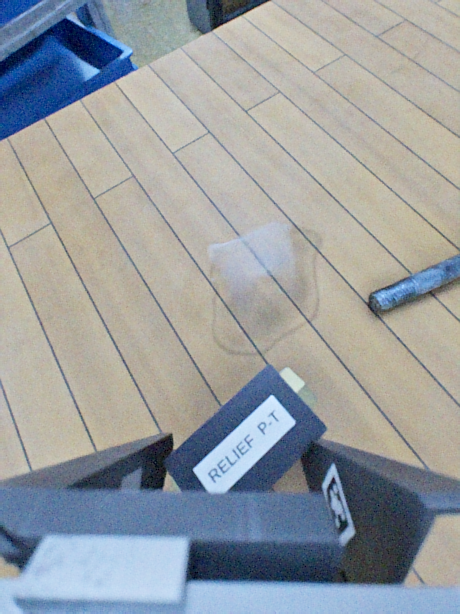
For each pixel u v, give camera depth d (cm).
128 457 8.0
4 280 20.4
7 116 61.5
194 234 20.4
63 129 25.0
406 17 26.2
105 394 17.2
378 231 19.3
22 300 19.7
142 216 21.2
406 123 22.2
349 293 18.0
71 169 23.3
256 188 21.2
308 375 16.6
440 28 25.4
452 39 24.8
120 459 7.4
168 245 20.2
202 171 22.2
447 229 18.9
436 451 14.8
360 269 18.5
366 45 25.4
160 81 26.0
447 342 16.6
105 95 26.0
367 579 6.6
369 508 6.6
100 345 18.2
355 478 7.3
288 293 18.3
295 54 25.8
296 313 17.9
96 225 21.3
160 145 23.4
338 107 23.3
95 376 17.6
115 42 56.7
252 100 24.3
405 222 19.3
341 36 26.1
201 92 25.1
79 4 43.9
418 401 15.7
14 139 25.0
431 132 21.7
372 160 21.3
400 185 20.3
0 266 20.8
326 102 23.5
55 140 24.6
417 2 26.8
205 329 18.0
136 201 21.7
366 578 6.7
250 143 22.7
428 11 26.3
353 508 7.4
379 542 6.1
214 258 19.6
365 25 26.3
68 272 20.2
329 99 23.6
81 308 19.2
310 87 24.3
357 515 7.2
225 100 24.6
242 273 19.1
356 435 15.4
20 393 17.6
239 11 153.0
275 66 25.5
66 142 24.4
